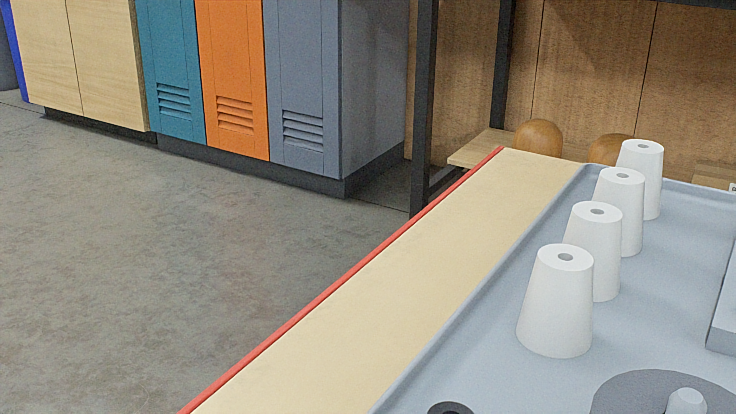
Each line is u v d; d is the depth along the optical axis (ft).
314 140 7.778
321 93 7.486
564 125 7.853
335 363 1.009
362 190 8.224
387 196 8.090
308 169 7.967
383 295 1.164
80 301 6.144
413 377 0.940
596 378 0.965
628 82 7.330
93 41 8.999
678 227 1.360
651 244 1.300
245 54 7.813
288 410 0.923
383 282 1.199
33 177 8.436
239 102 8.165
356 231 7.341
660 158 1.353
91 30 8.942
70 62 9.383
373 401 0.940
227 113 8.348
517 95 8.002
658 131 7.359
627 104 7.419
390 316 1.112
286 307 6.110
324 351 1.033
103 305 6.096
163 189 8.182
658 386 0.852
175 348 5.587
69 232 7.242
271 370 0.993
